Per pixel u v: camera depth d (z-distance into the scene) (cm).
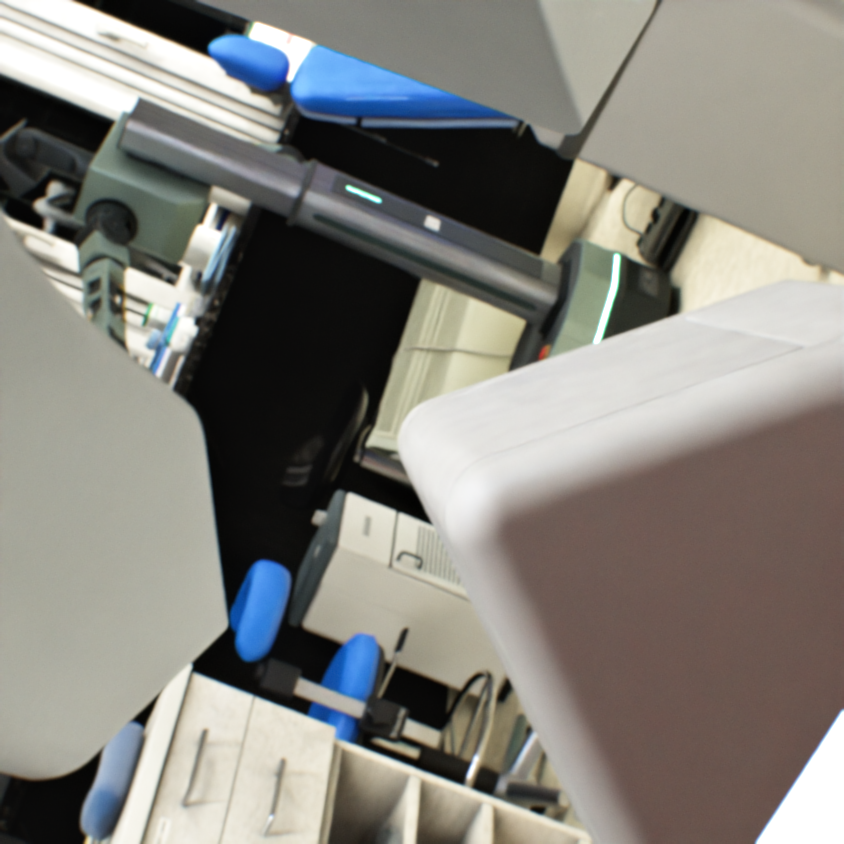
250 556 464.4
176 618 11.4
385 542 421.6
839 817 19.4
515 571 82.9
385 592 417.3
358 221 407.2
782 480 83.5
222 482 489.8
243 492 489.9
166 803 256.2
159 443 9.9
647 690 84.0
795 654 84.5
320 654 438.4
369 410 535.0
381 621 420.7
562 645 83.4
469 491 83.5
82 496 9.6
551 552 82.9
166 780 260.6
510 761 357.1
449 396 112.9
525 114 13.5
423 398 523.5
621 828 85.1
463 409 105.0
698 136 250.7
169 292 553.4
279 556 470.3
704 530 83.4
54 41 575.9
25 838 315.3
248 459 502.7
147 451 9.9
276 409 522.1
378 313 555.2
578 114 12.9
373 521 428.1
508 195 578.2
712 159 252.6
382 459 464.5
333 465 448.1
